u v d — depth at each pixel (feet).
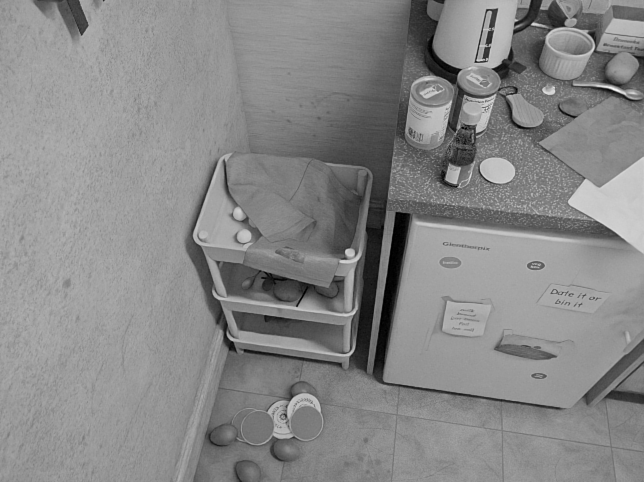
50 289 2.690
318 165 4.662
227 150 5.304
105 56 2.933
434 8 4.190
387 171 6.112
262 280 5.321
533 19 3.834
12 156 2.307
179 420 4.846
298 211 4.568
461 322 4.393
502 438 5.436
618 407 5.584
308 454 5.386
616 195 3.277
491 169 3.383
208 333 5.401
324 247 4.427
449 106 3.297
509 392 5.352
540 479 5.220
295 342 5.848
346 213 4.659
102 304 3.223
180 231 4.326
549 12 4.084
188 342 4.836
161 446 4.477
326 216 4.520
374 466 5.313
